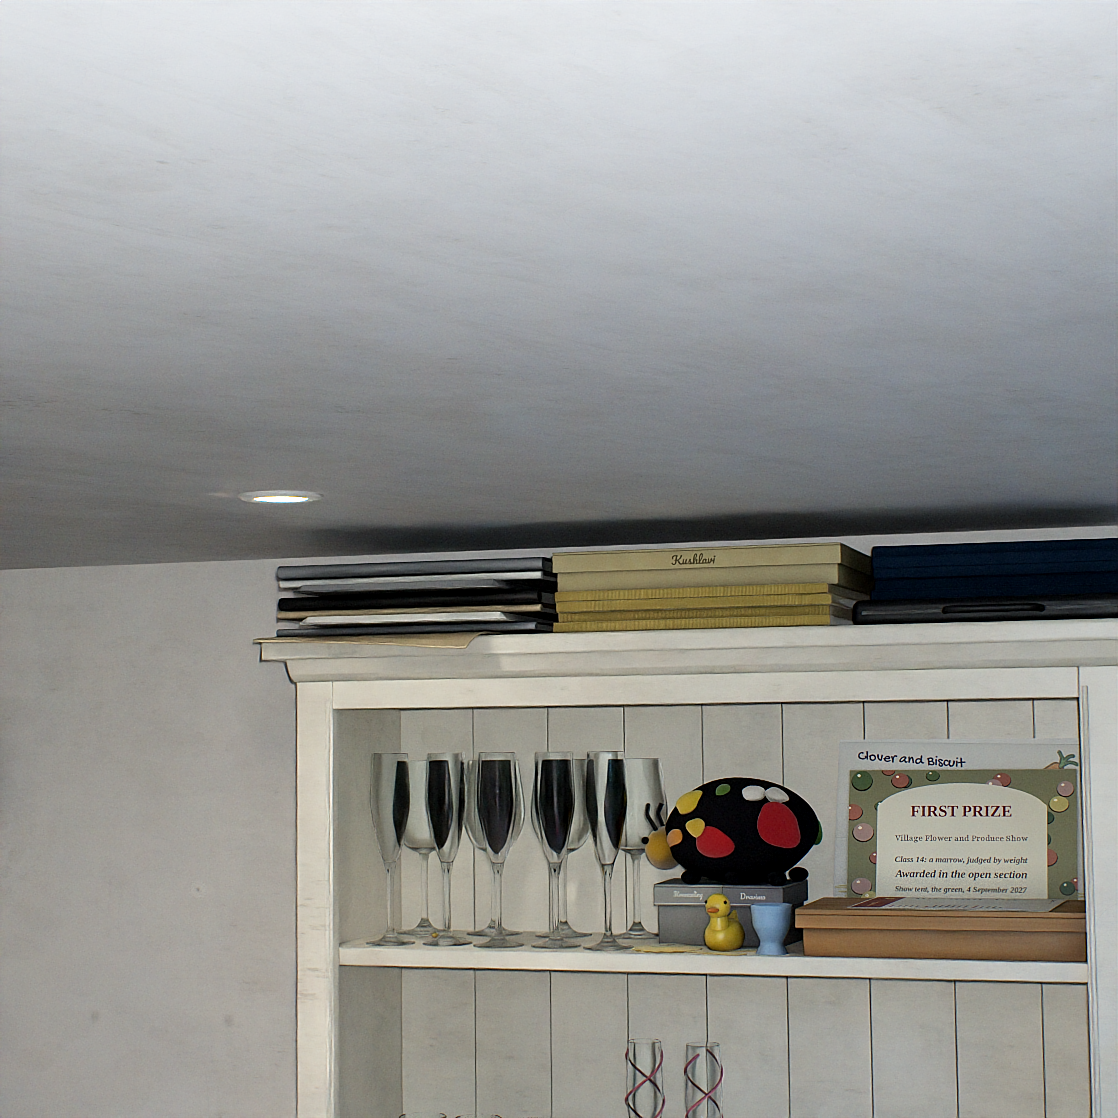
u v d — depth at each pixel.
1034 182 0.939
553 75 0.779
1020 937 2.264
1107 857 2.211
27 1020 2.911
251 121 0.833
